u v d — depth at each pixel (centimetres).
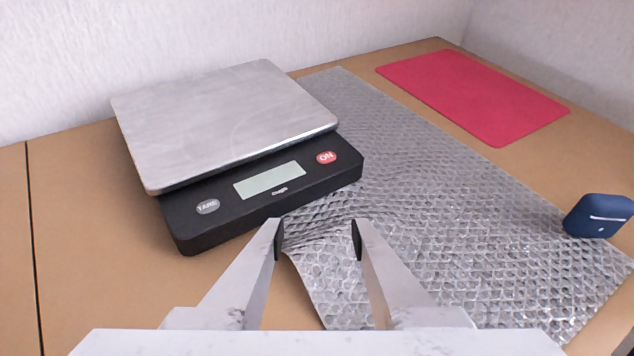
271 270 15.8
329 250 33.4
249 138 37.4
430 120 50.5
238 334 7.7
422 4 71.1
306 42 61.4
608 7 58.8
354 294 30.2
